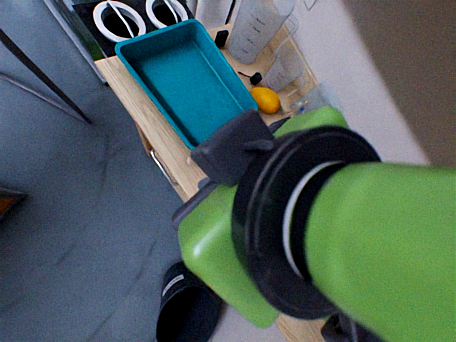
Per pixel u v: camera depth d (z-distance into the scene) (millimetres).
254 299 66
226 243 61
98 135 1192
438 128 459
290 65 637
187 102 507
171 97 492
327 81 592
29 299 975
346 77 545
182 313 1069
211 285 62
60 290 1020
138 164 1254
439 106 438
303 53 603
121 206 1179
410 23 404
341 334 100
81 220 1094
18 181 1024
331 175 53
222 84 557
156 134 467
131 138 1262
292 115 650
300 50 605
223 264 60
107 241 1125
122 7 476
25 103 1086
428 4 375
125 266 1140
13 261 974
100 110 1218
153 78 482
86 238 1090
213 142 69
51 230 1041
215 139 70
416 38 409
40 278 1000
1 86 1061
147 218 1225
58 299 1013
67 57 1198
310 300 59
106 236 1127
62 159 1105
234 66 589
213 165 70
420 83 440
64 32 1215
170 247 1250
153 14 504
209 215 67
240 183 60
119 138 1234
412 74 442
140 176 1247
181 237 70
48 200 1055
